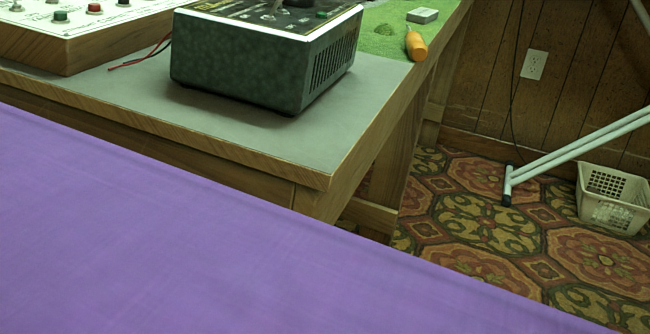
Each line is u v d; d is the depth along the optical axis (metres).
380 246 0.192
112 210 0.196
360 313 0.161
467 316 0.164
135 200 0.203
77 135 0.246
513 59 2.156
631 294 1.568
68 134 0.246
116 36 0.586
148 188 0.212
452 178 2.100
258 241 0.188
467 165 2.212
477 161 2.254
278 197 0.449
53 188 0.205
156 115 0.476
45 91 0.523
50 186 0.207
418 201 1.923
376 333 0.154
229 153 0.446
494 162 2.260
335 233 0.196
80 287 0.160
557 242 1.772
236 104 0.514
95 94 0.505
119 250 0.177
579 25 2.021
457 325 0.160
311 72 0.485
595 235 1.831
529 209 1.944
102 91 0.512
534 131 2.198
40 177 0.212
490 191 2.036
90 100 0.499
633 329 1.437
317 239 0.192
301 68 0.468
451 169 2.168
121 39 0.595
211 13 0.502
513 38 2.134
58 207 0.195
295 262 0.179
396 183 1.465
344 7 0.580
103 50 0.572
